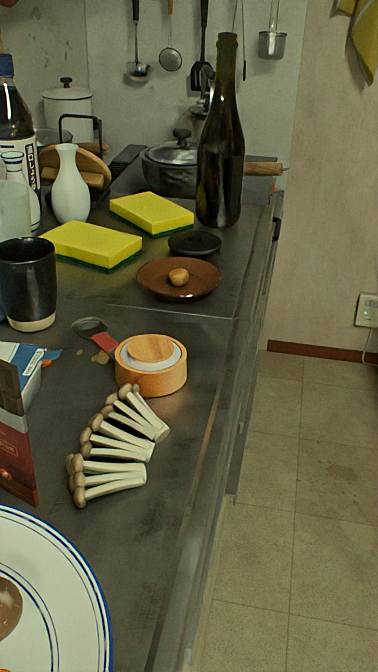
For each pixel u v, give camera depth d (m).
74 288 0.877
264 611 1.382
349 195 1.935
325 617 1.373
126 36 1.810
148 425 0.604
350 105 1.796
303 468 1.772
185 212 1.070
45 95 1.470
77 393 0.670
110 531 0.512
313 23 1.703
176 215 1.056
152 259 0.968
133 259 0.966
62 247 0.945
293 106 1.824
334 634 1.339
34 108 1.548
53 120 1.490
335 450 1.841
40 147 1.299
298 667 1.275
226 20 1.737
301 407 2.012
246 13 1.718
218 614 1.372
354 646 1.317
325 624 1.359
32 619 0.429
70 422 0.628
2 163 1.014
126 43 1.820
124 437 0.577
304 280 2.119
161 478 0.565
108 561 0.486
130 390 0.619
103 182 1.161
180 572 0.475
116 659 0.419
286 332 2.242
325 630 1.347
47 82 1.605
